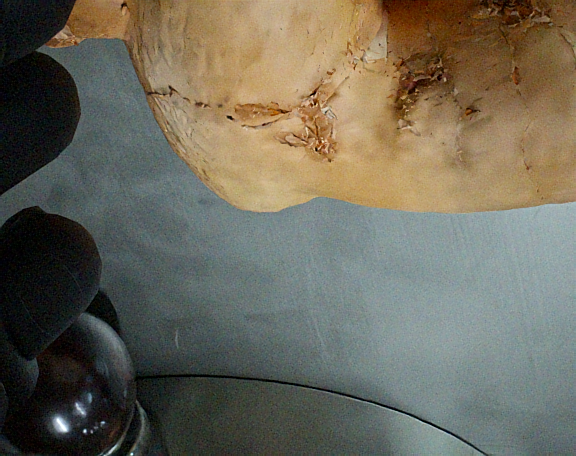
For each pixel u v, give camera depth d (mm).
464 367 257
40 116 127
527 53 163
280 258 239
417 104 168
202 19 157
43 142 128
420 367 258
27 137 126
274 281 244
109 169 227
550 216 227
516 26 164
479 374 259
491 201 179
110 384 230
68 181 230
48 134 128
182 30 159
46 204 235
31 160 128
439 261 237
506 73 164
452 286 241
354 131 171
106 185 230
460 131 168
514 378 259
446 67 166
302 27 159
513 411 267
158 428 255
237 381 264
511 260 235
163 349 261
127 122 219
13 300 131
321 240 235
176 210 233
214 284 246
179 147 184
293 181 183
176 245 239
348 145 173
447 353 255
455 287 241
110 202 233
